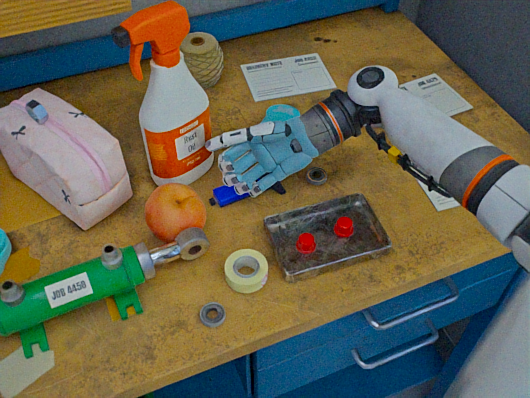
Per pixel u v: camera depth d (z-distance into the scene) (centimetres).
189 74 72.9
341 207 80.6
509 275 95.5
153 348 66.5
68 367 64.9
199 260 74.8
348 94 74.1
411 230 78.5
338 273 73.7
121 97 96.4
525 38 97.9
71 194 71.4
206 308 69.2
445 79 100.8
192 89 73.6
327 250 75.7
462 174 62.3
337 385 136.0
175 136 75.0
